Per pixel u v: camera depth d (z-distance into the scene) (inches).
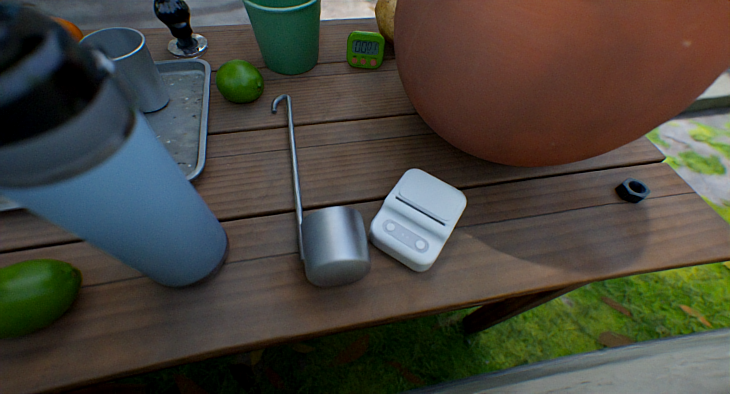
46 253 13.72
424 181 14.68
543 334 40.82
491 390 17.91
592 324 41.87
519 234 15.33
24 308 10.77
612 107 10.31
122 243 9.00
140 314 12.53
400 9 13.48
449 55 11.35
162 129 17.81
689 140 62.00
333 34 24.10
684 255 15.18
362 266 12.00
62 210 7.32
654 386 9.54
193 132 17.79
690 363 13.66
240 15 79.37
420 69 12.84
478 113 11.92
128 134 7.41
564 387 12.82
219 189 15.90
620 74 9.58
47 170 6.38
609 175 17.68
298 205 14.68
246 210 15.31
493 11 9.87
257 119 18.71
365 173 16.90
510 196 16.55
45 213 7.42
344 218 12.56
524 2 9.39
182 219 10.03
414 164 17.41
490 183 17.20
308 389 36.24
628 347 34.77
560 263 14.60
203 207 11.47
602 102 10.19
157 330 12.24
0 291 10.63
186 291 13.08
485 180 17.06
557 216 16.01
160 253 10.10
